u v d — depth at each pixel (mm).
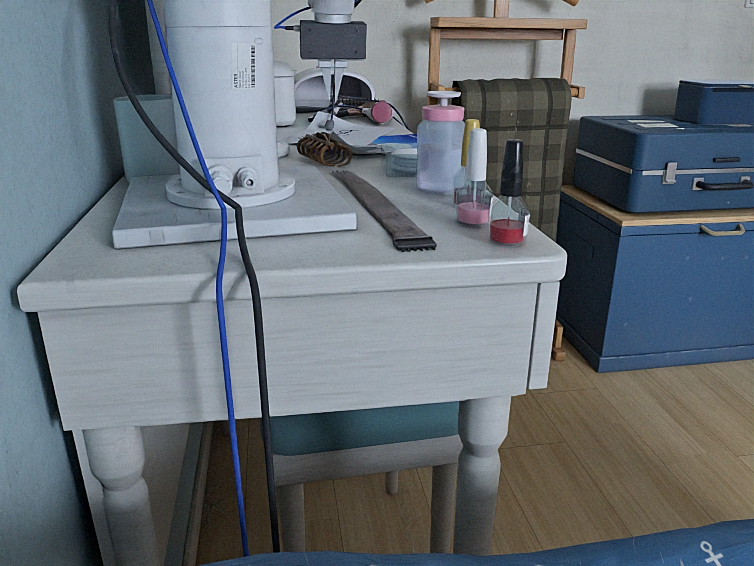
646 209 1692
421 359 538
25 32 521
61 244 532
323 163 812
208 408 524
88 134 694
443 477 930
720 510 1302
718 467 1433
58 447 551
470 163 564
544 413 1642
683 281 1767
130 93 532
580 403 1685
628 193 1687
